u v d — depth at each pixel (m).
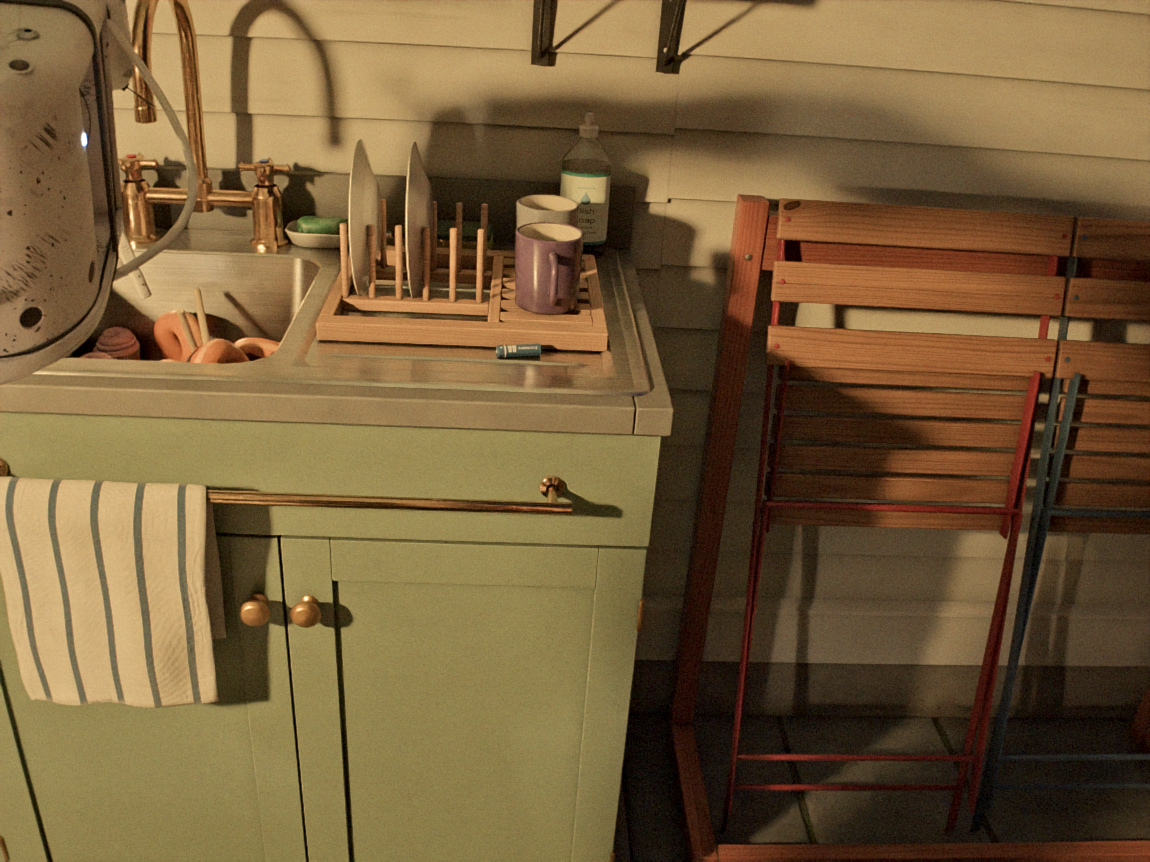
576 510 1.177
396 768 1.353
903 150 1.539
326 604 1.222
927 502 1.814
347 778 1.358
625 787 1.831
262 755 1.325
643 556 1.208
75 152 0.420
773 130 1.513
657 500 1.797
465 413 1.086
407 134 1.501
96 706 1.288
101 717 1.297
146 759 1.331
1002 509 1.564
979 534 1.852
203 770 1.343
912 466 1.565
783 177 1.547
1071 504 1.599
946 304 1.487
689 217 1.573
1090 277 1.541
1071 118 1.523
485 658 1.276
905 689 1.999
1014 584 1.906
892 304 1.483
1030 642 1.950
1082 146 1.539
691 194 1.551
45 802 1.360
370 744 1.332
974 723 1.681
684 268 1.611
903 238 1.463
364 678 1.283
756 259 1.505
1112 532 1.618
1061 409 1.549
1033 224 1.468
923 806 1.822
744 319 1.547
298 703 1.288
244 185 1.497
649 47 1.454
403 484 1.153
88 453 1.120
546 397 1.101
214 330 1.479
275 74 1.453
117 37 0.611
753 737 1.953
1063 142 1.536
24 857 1.397
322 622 1.233
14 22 0.399
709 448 1.644
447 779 1.365
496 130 1.505
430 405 1.081
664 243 1.586
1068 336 1.681
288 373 1.108
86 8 0.427
